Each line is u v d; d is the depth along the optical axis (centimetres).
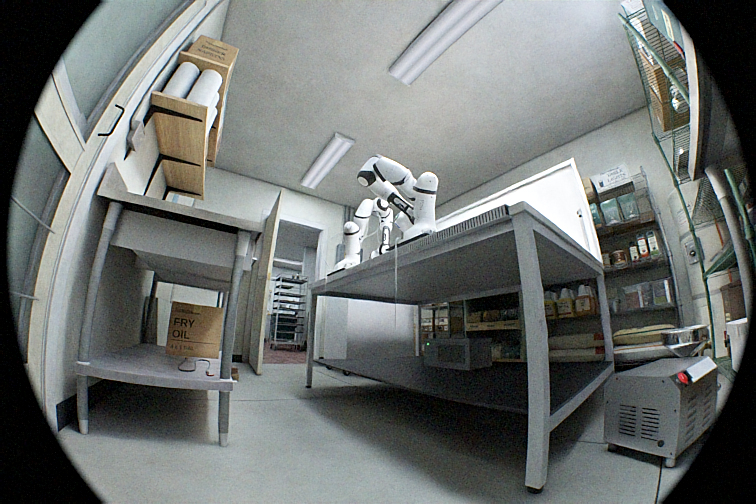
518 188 211.8
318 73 200.2
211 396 133.7
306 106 236.5
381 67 195.7
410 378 129.4
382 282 183.9
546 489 50.3
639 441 49.7
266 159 316.4
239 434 88.4
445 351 170.9
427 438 99.2
